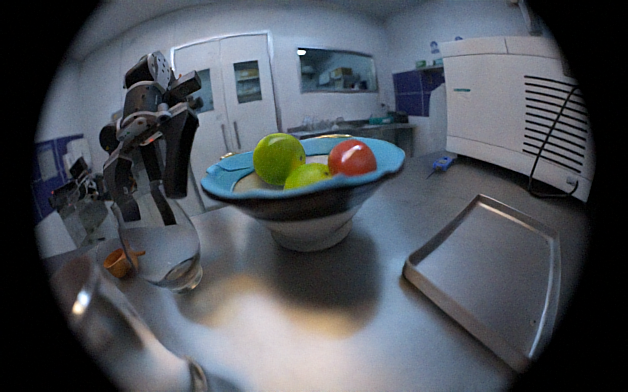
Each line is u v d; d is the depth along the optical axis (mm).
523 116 188
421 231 189
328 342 91
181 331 87
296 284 148
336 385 58
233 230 241
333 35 1537
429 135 1847
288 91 1615
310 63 3752
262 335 98
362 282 141
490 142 311
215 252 195
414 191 289
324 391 55
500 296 69
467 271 111
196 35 998
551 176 140
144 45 755
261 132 1661
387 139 2342
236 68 3133
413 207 242
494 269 96
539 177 178
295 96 1662
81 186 171
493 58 199
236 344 88
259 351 84
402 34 1528
